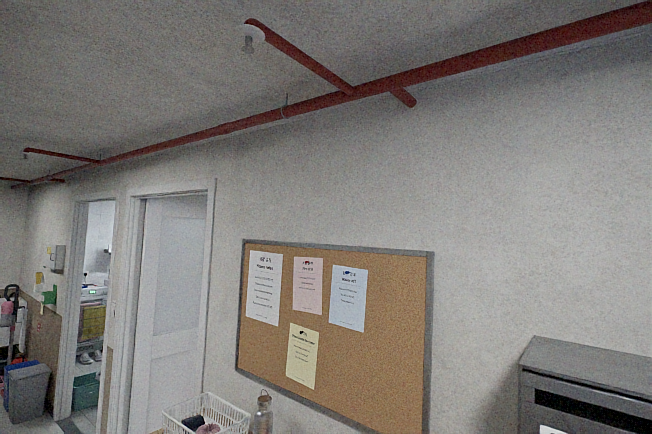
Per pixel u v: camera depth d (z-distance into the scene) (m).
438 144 1.013
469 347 0.915
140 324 2.396
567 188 0.805
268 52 0.947
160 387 2.519
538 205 0.840
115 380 2.312
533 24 0.773
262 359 1.399
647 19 0.613
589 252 0.770
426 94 1.049
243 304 1.503
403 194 1.072
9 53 1.021
